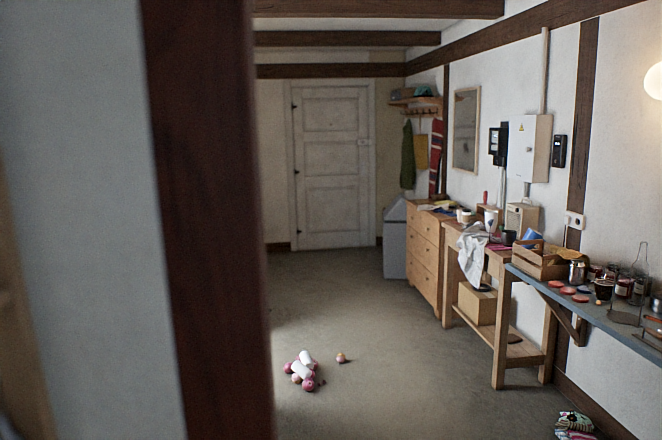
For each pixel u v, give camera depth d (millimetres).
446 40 4030
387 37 4087
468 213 3164
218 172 608
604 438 2187
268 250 5582
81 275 616
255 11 2795
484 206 3198
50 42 547
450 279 3360
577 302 1838
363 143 5412
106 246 612
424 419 2403
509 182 3081
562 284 2006
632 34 1920
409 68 5157
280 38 3970
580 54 2272
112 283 624
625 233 2042
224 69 581
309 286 4417
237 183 615
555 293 1942
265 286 718
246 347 669
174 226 616
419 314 3717
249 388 685
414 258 4092
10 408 574
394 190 5626
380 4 2883
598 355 2258
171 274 630
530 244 2328
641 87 1895
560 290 1942
